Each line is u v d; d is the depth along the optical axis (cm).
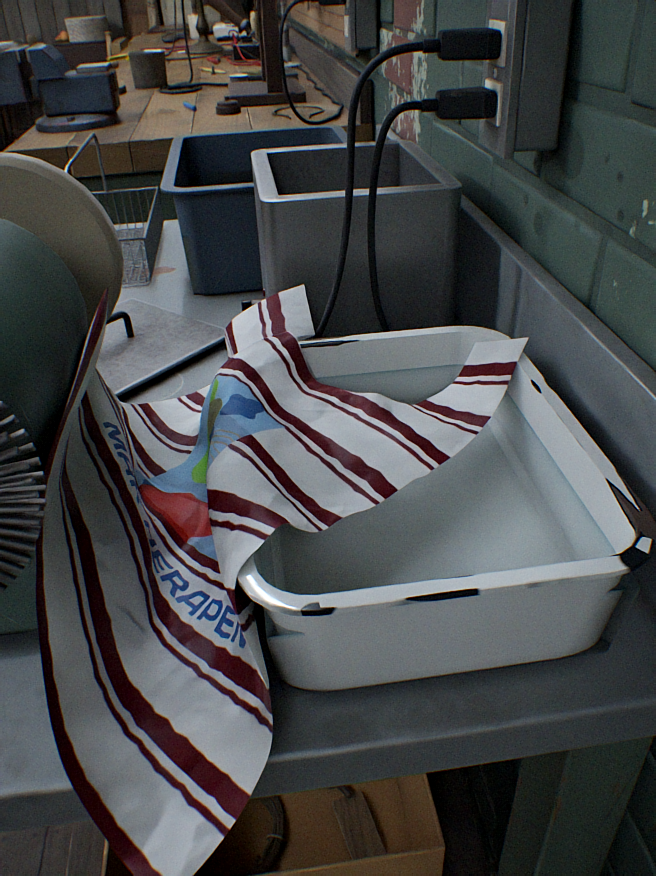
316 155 73.3
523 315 57.8
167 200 123.9
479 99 50.2
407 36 92.5
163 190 77.5
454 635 36.3
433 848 65.6
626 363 43.0
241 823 87.7
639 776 49.9
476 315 70.0
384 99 110.0
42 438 36.2
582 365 48.2
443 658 37.5
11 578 31.0
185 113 136.1
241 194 78.5
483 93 50.1
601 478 39.8
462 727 36.4
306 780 36.7
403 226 59.8
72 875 83.4
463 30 48.1
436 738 36.2
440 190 58.5
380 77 111.6
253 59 211.4
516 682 38.5
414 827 81.0
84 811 35.7
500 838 87.8
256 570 34.5
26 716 37.8
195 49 233.3
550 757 45.8
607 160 45.6
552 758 45.5
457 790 90.6
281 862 83.6
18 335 33.5
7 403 32.9
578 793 45.3
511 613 35.8
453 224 60.4
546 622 36.7
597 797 46.0
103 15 548.2
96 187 121.1
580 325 47.9
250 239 81.6
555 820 46.9
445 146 80.4
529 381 49.0
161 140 116.6
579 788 45.0
